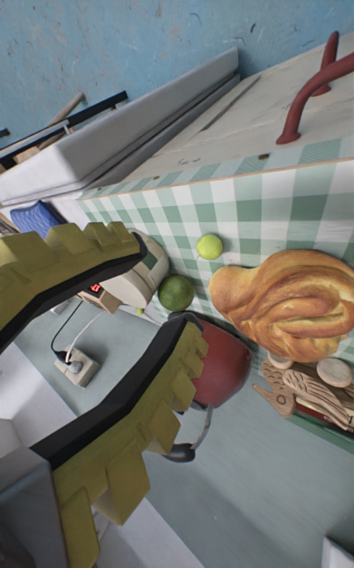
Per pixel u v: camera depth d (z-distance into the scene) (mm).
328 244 139
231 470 381
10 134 1566
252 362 325
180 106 429
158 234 232
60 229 59
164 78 775
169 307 256
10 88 1205
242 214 155
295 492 335
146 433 51
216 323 353
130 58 781
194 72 445
